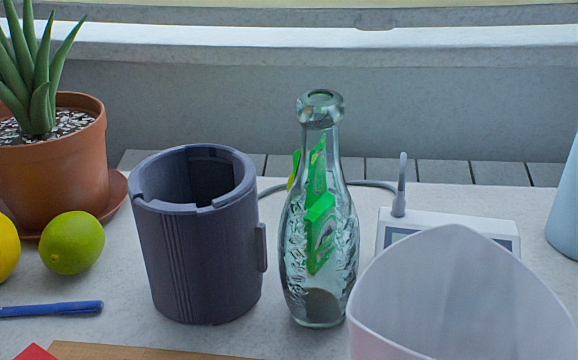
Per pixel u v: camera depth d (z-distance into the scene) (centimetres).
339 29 78.0
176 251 42.1
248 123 83.9
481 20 69.1
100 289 51.5
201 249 42.0
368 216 60.8
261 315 48.0
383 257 31.3
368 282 30.5
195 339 45.8
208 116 84.0
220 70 79.4
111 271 53.6
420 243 33.3
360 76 77.6
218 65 73.9
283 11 70.9
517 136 80.5
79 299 50.4
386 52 70.2
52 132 56.9
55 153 52.9
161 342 45.7
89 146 56.2
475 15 68.8
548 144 80.7
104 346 45.0
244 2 71.6
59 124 58.6
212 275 43.3
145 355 44.0
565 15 68.0
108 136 88.1
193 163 49.1
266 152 86.6
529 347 30.5
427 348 38.4
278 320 47.4
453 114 79.5
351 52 70.6
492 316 33.4
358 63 71.4
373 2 69.9
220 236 41.5
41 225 58.5
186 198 50.9
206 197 51.4
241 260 44.3
